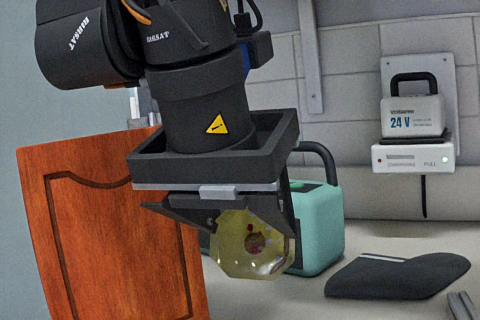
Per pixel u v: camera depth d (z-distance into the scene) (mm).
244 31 284
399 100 519
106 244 344
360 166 700
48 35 247
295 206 493
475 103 605
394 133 529
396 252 548
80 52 242
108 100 791
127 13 245
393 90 571
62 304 319
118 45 245
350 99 705
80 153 327
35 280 622
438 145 501
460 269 458
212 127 250
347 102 709
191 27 226
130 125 841
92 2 236
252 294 480
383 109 531
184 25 221
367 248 578
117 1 235
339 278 490
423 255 517
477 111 606
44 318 629
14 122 600
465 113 616
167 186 271
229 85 245
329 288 467
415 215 662
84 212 331
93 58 243
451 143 496
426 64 606
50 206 315
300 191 504
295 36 732
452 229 599
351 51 690
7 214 584
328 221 511
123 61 251
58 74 258
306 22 703
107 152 342
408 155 520
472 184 608
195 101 243
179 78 235
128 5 223
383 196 684
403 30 641
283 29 745
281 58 752
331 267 530
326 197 509
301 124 757
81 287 330
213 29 232
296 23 731
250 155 241
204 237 604
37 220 306
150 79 247
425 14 622
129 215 357
